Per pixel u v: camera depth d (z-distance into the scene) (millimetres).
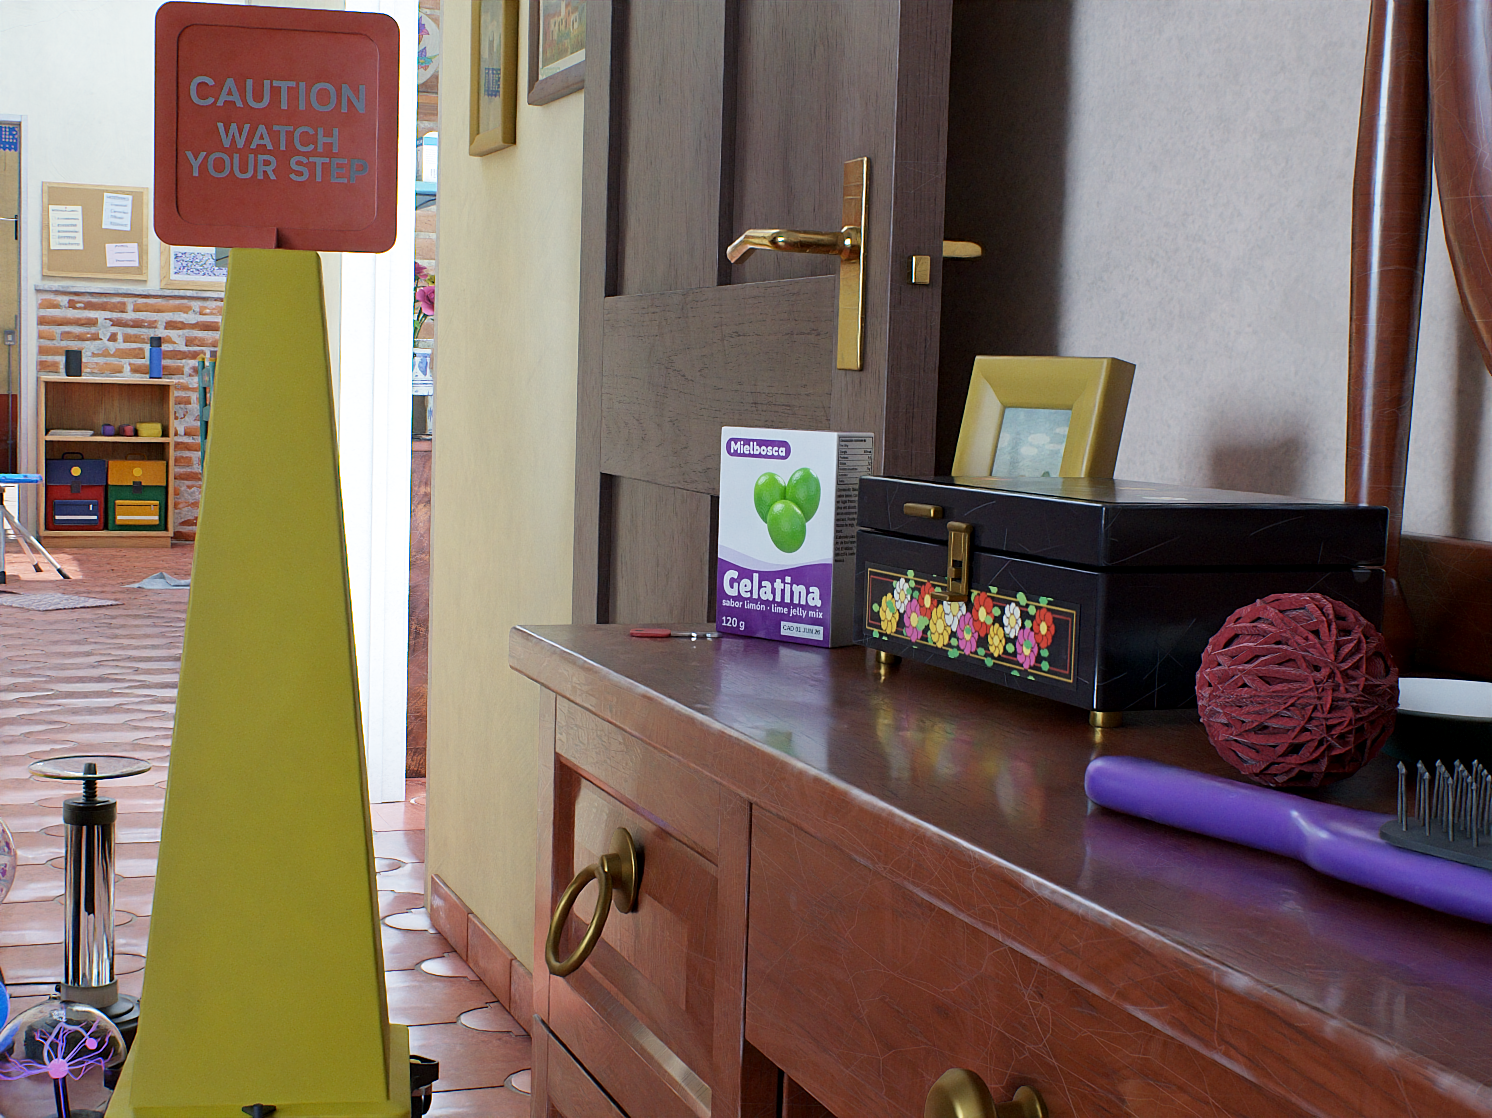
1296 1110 525
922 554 1021
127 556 9926
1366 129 1090
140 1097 2194
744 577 1173
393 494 4462
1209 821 672
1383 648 752
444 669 3496
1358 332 1099
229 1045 2209
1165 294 1432
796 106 1680
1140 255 1462
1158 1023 557
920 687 1000
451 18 3437
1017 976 661
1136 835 683
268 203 2259
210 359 7623
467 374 3338
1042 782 769
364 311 4405
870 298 1496
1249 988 519
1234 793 669
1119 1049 604
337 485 2233
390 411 4443
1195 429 1399
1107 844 668
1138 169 1464
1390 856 591
